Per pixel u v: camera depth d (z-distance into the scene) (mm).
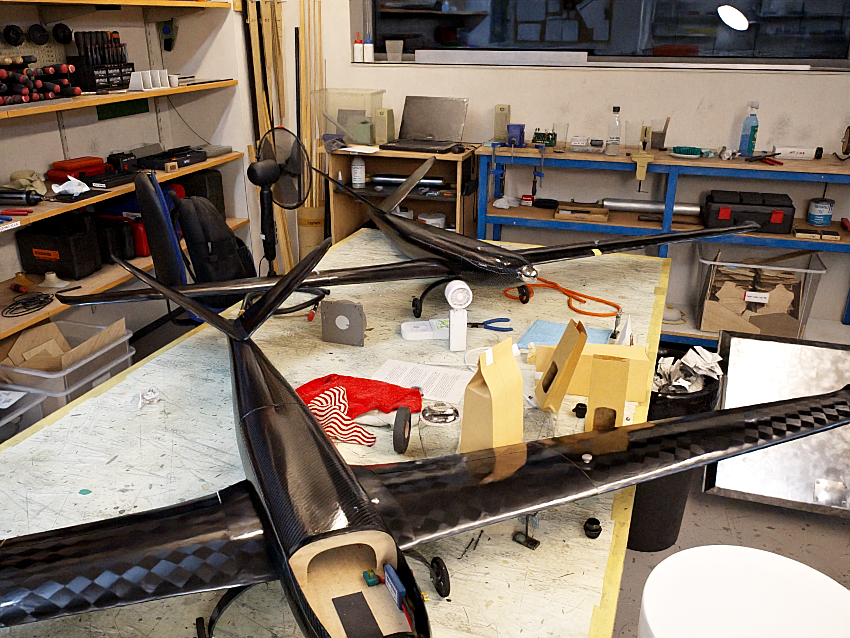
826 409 1381
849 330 3719
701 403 2199
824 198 3601
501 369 1370
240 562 968
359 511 961
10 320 2763
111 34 3382
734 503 2700
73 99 2941
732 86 3647
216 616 991
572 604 1097
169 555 975
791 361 2588
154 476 1406
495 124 3897
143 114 3920
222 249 3058
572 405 1663
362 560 962
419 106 4102
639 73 3761
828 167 3252
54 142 3371
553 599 1106
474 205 4163
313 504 978
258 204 4251
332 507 969
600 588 1127
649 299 2293
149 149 3769
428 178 4098
